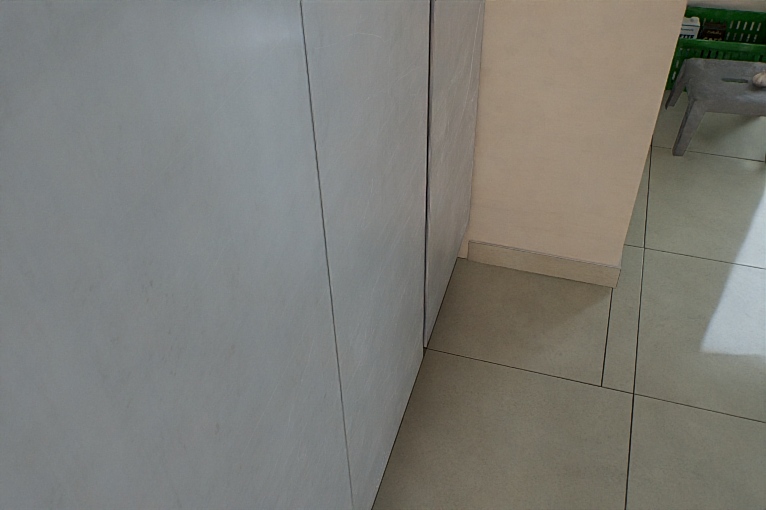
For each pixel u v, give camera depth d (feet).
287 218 2.453
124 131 1.497
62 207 1.357
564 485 5.543
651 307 6.847
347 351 3.520
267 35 2.053
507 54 5.817
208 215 1.912
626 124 5.908
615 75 5.666
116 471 1.707
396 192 3.892
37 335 1.356
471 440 5.850
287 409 2.817
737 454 5.698
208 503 2.254
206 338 2.033
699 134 8.899
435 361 6.444
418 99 3.989
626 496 5.470
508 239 7.065
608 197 6.414
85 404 1.541
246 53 1.951
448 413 6.043
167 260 1.754
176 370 1.899
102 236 1.491
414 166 4.202
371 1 2.892
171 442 1.945
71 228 1.393
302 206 2.569
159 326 1.775
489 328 6.709
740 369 6.296
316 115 2.538
